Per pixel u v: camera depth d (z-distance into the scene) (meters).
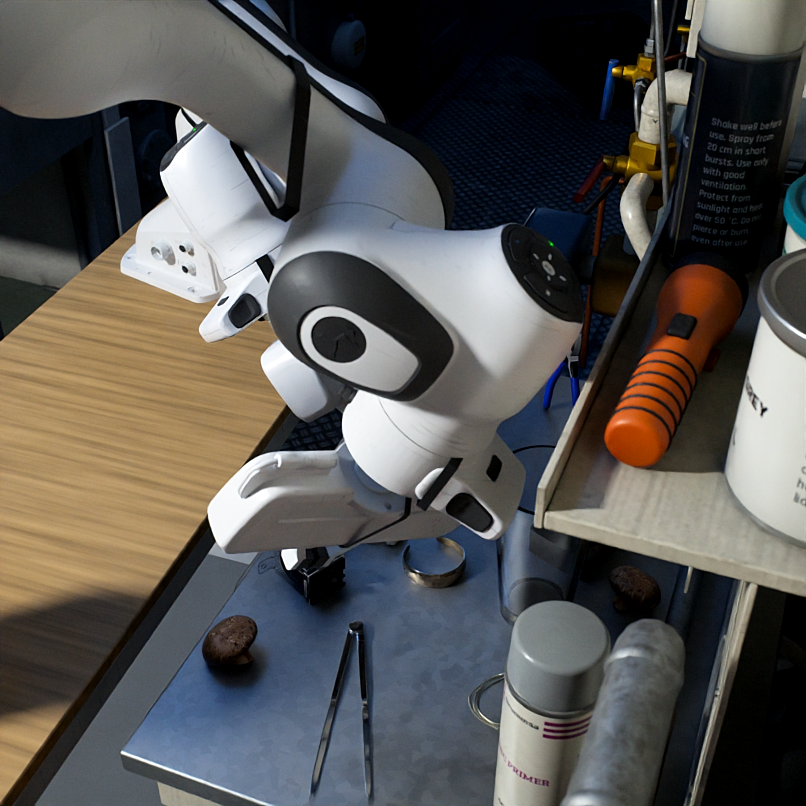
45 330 1.425
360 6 3.709
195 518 1.147
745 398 0.590
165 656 1.769
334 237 0.640
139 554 1.105
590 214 3.548
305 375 1.029
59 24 0.552
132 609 1.047
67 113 0.605
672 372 0.645
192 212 1.053
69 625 1.030
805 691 1.797
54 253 2.536
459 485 0.726
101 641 1.015
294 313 0.645
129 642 1.041
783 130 0.744
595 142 3.995
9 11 0.543
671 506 0.609
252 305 1.056
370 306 0.631
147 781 1.587
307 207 0.683
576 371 1.122
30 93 0.575
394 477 0.727
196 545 1.143
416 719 0.903
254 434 1.259
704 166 0.754
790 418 0.553
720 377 0.707
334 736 0.889
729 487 0.616
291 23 3.269
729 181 0.752
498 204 3.597
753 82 0.712
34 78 0.566
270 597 1.008
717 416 0.674
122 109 2.508
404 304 0.638
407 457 0.714
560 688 0.697
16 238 2.553
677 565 1.046
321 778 0.858
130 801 1.561
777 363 0.551
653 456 0.621
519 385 0.670
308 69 1.026
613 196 3.652
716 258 0.715
